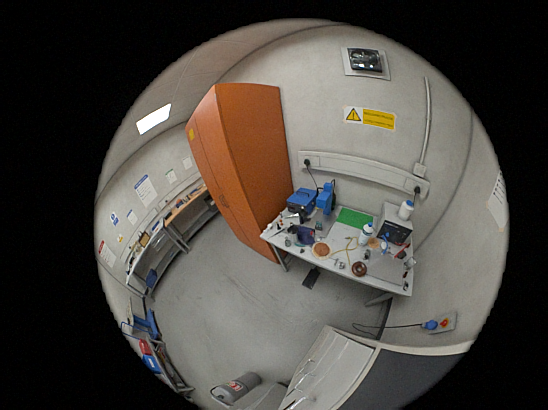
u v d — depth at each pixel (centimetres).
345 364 15.1
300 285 139.5
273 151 85.0
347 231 90.4
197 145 64.8
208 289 133.8
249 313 114.9
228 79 45.1
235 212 110.3
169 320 74.9
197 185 212.5
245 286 140.8
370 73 20.9
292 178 121.6
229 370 51.5
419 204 66.0
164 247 158.9
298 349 83.9
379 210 93.9
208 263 166.9
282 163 100.1
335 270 70.1
